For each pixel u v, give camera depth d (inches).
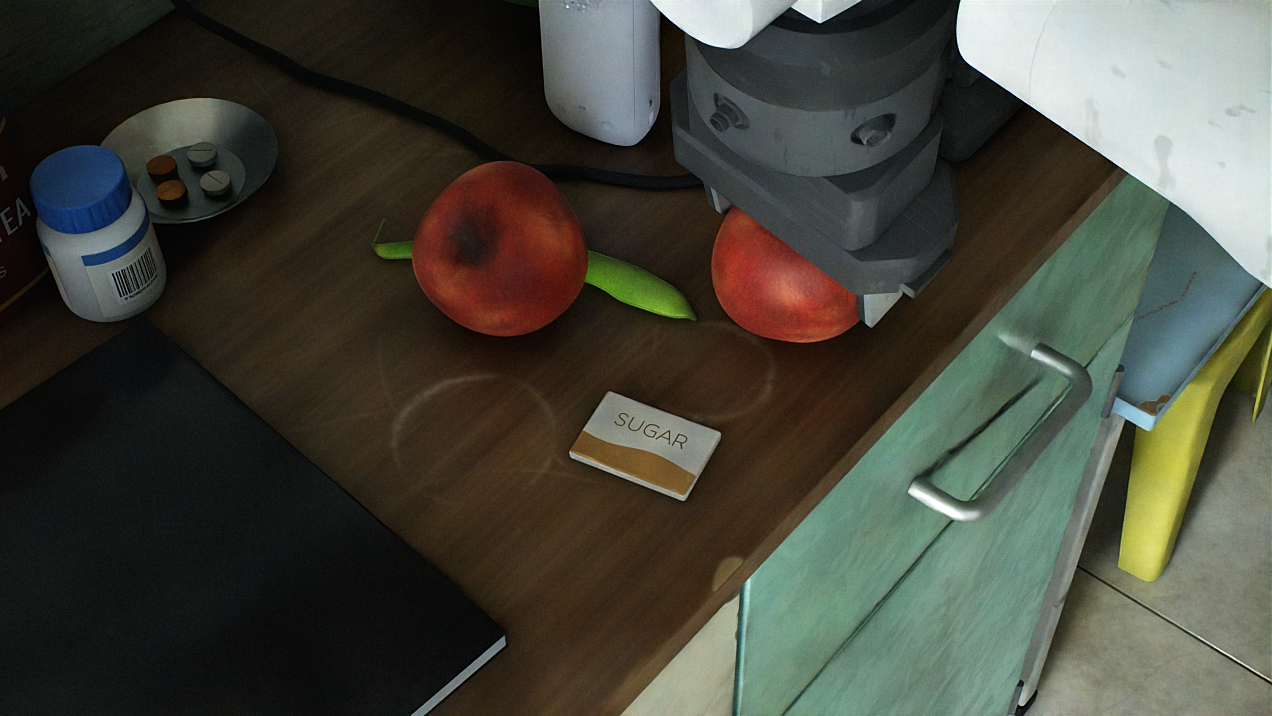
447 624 24.33
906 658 38.01
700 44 20.69
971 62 16.82
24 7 31.81
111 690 23.73
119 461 26.41
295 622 24.40
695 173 25.53
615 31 29.02
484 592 25.15
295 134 31.98
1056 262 31.50
